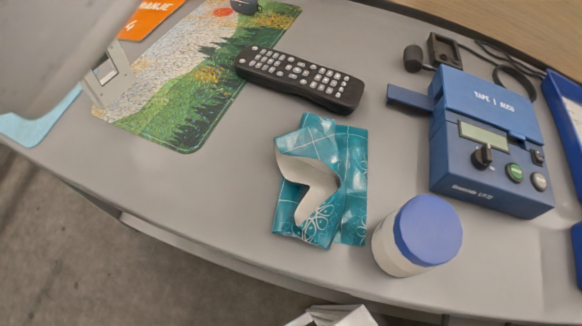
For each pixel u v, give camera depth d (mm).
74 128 339
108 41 76
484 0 430
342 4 550
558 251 264
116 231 1120
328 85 360
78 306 911
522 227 285
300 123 335
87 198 765
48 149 318
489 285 247
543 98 439
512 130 300
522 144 302
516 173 262
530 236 278
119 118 350
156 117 353
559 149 364
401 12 580
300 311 996
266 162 324
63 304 902
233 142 337
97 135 334
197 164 318
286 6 528
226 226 279
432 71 439
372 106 381
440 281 253
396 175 322
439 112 333
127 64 362
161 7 516
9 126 334
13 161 1271
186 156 323
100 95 341
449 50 459
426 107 358
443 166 283
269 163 323
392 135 355
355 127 351
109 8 70
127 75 367
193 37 457
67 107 360
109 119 349
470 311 233
